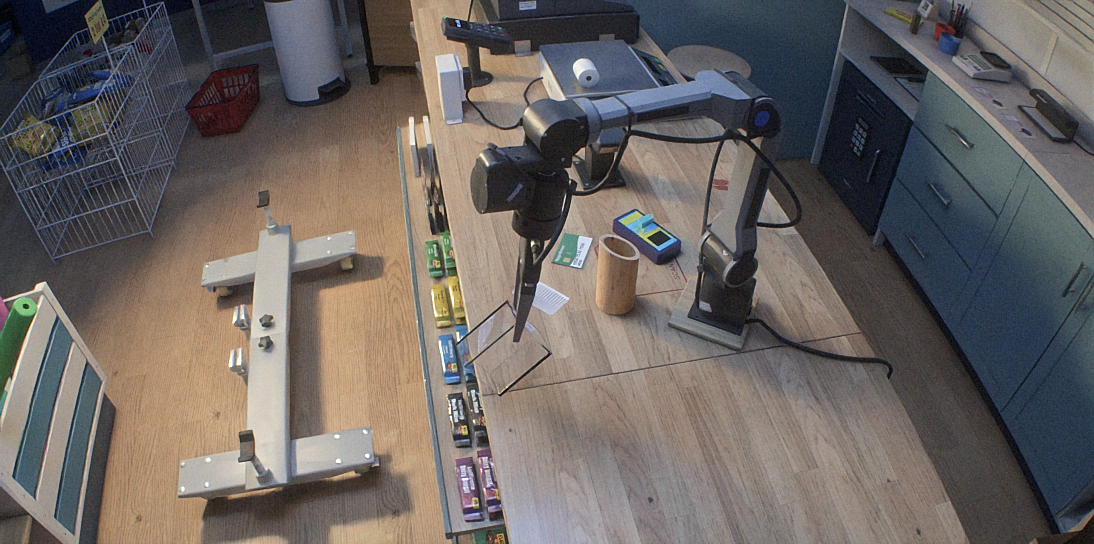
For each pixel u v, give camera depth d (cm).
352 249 244.2
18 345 126.9
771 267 122.4
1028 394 179.7
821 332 112.5
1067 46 160.8
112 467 208.4
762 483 95.6
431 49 181.7
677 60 229.9
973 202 191.1
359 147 312.8
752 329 113.3
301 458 191.6
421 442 211.9
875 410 102.3
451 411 130.1
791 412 102.8
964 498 190.1
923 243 225.3
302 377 228.9
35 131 221.1
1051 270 160.4
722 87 77.5
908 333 232.7
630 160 143.3
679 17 235.3
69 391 186.3
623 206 133.5
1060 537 52.5
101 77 250.0
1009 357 187.7
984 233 189.2
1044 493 175.0
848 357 108.1
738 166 91.8
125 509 198.6
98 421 208.1
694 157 144.0
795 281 120.1
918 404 213.2
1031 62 182.3
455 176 141.4
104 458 208.3
